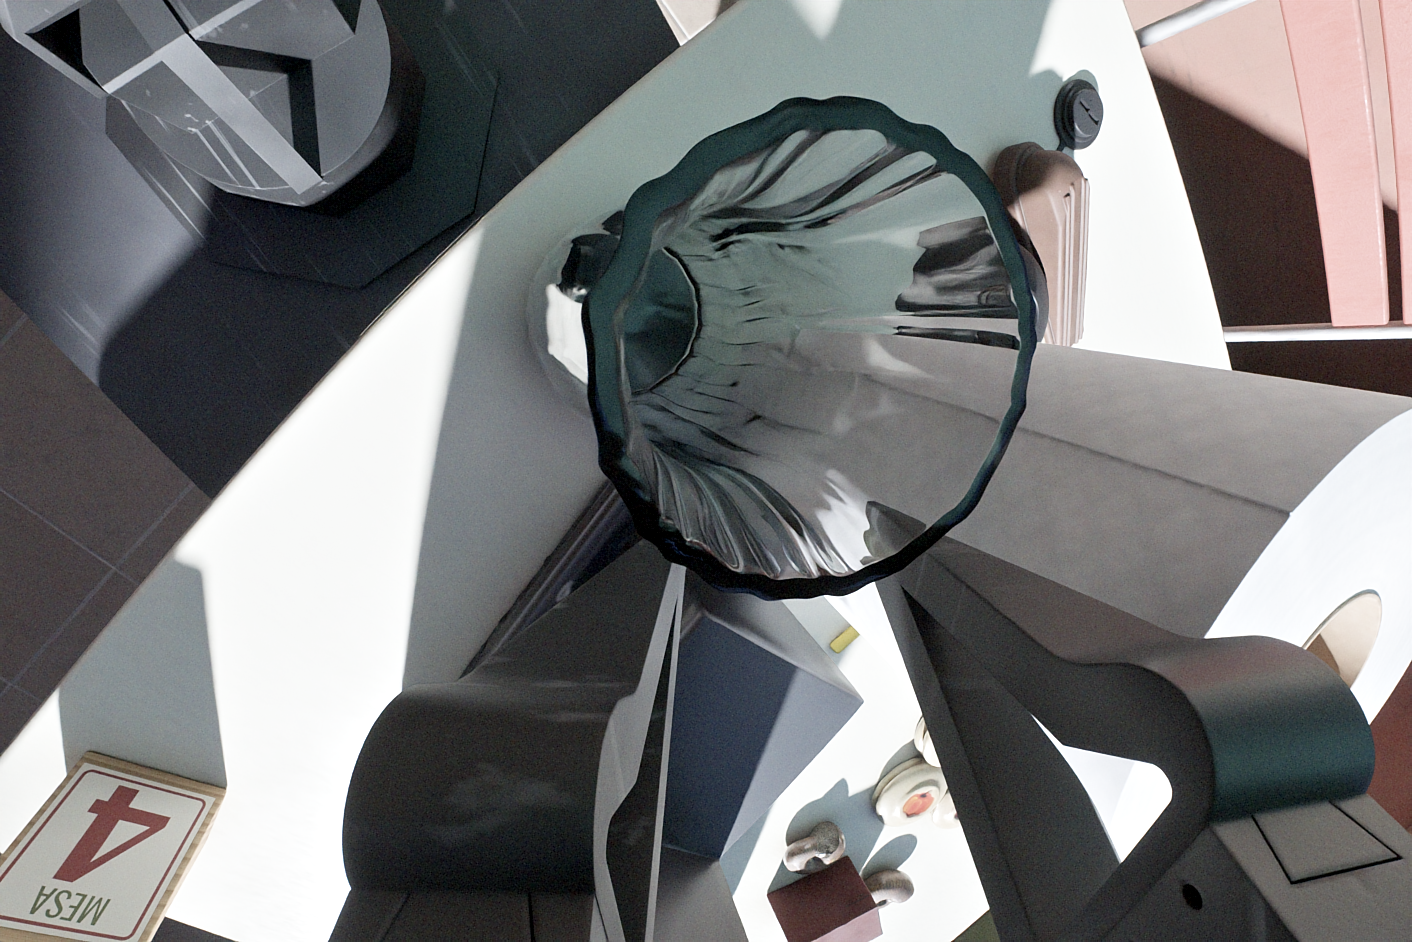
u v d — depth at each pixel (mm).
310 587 252
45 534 784
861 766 413
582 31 319
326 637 262
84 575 821
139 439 790
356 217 310
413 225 321
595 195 236
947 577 84
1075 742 58
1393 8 397
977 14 255
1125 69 289
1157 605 85
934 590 89
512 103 322
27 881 191
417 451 249
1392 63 424
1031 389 134
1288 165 983
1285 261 1119
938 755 89
